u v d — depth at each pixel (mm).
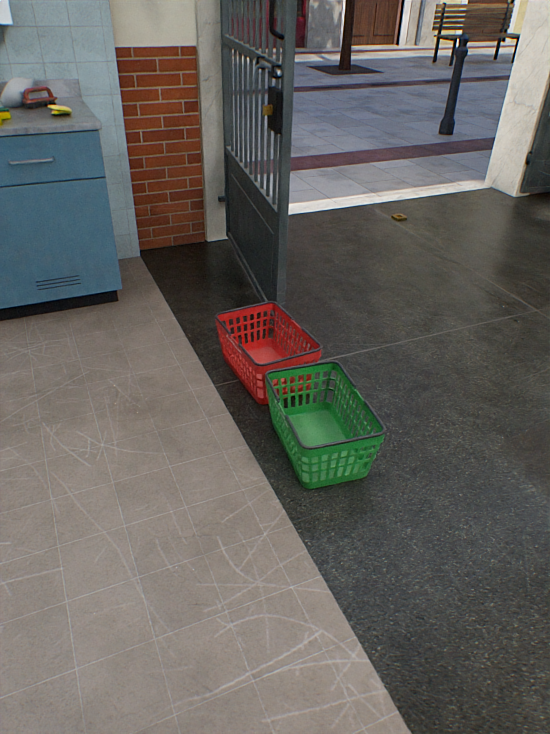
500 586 1660
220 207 3567
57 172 2471
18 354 2567
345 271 3353
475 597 1629
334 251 3585
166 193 3395
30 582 1632
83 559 1698
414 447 2132
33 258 2628
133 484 1945
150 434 2152
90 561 1693
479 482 1994
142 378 2441
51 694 1387
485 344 2732
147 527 1799
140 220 3421
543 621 1575
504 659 1485
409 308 3005
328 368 2208
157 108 3121
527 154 4311
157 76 3036
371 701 1390
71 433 2147
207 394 2360
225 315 2494
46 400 2304
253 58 2469
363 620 1563
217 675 1431
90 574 1657
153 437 2139
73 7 2665
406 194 4517
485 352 2675
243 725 1340
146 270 3296
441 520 1853
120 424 2195
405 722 1356
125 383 2409
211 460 2047
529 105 4210
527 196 4542
